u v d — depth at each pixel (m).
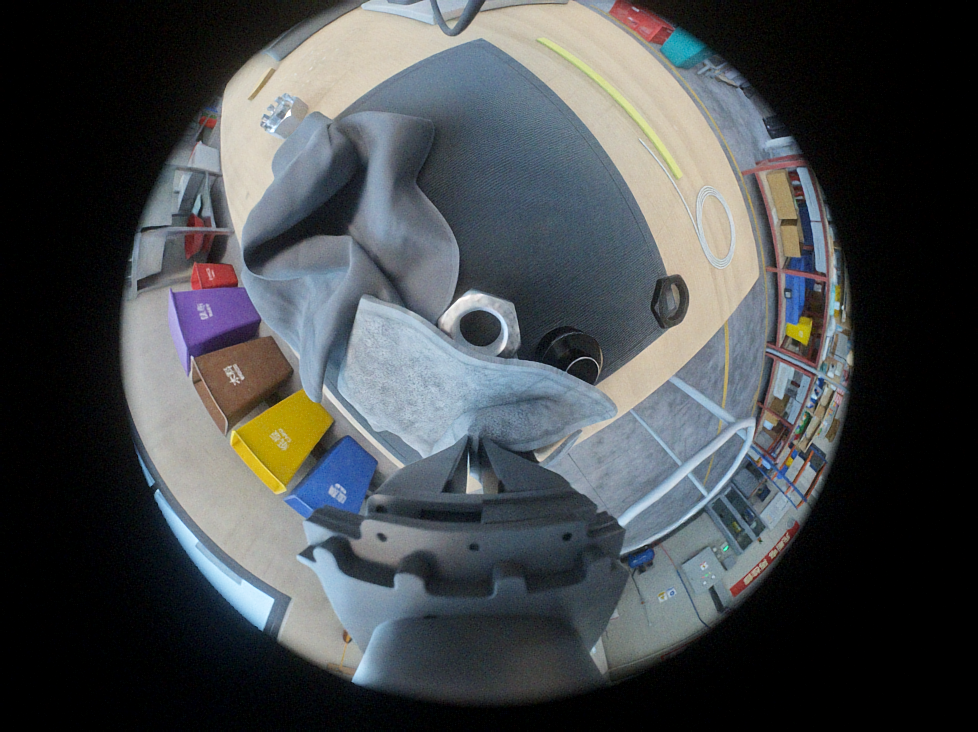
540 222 0.127
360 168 0.106
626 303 0.144
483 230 0.129
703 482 1.694
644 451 1.228
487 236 0.130
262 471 0.588
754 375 1.094
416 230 0.110
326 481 0.760
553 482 0.051
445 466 0.065
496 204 0.124
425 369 0.137
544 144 0.108
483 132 0.105
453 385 0.145
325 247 0.097
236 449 0.508
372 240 0.111
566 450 0.151
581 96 0.091
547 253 0.134
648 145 0.102
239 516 0.335
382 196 0.089
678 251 0.133
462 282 0.140
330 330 0.100
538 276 0.139
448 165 0.114
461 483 0.077
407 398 0.147
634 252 0.132
